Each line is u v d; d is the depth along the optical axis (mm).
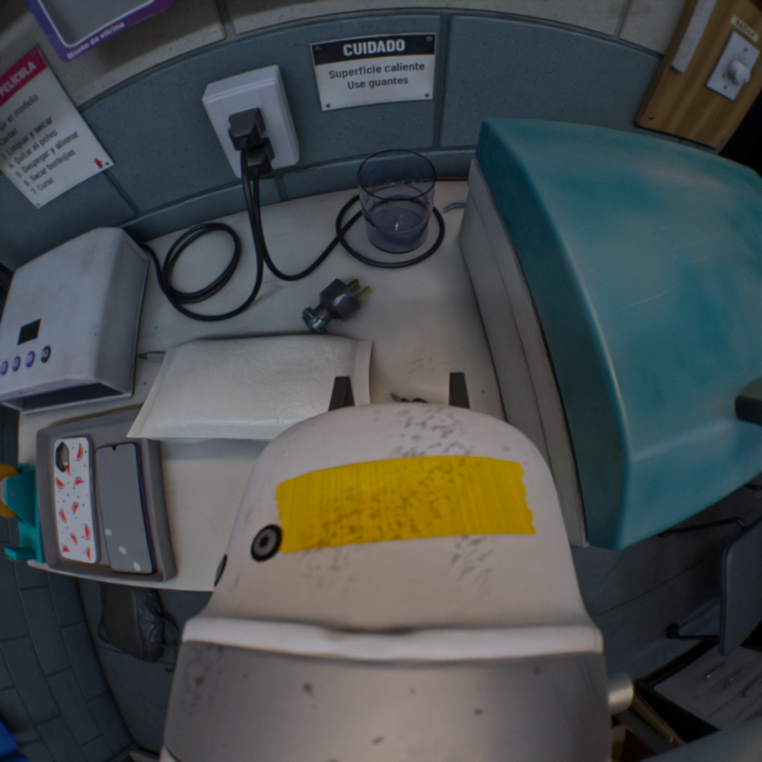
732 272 194
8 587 718
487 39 260
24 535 324
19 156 223
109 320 353
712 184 222
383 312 413
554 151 225
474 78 313
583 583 1136
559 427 244
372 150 410
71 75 178
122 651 1064
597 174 216
